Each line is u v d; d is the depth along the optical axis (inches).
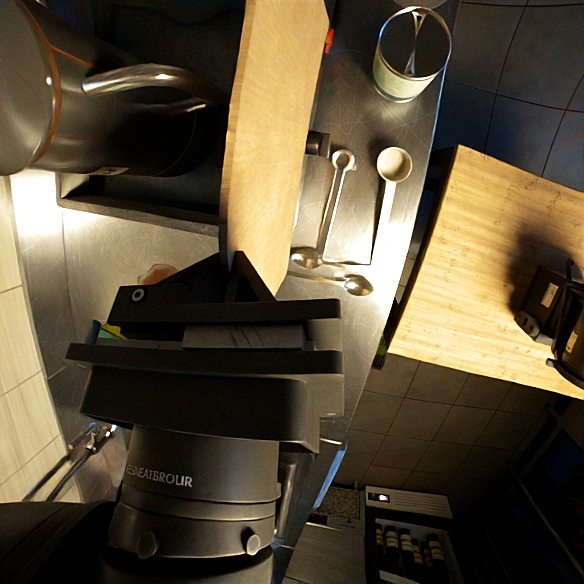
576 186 40.22
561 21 34.59
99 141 7.25
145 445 3.18
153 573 2.40
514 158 41.05
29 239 16.94
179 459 3.02
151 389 3.46
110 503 3.52
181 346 3.72
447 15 11.98
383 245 16.35
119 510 2.85
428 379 55.96
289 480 35.78
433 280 16.04
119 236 19.08
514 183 13.57
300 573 45.28
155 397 3.39
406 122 14.13
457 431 58.98
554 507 53.99
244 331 3.73
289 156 9.71
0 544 2.78
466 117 40.72
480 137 41.24
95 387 3.55
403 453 63.27
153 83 5.83
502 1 34.88
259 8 4.02
